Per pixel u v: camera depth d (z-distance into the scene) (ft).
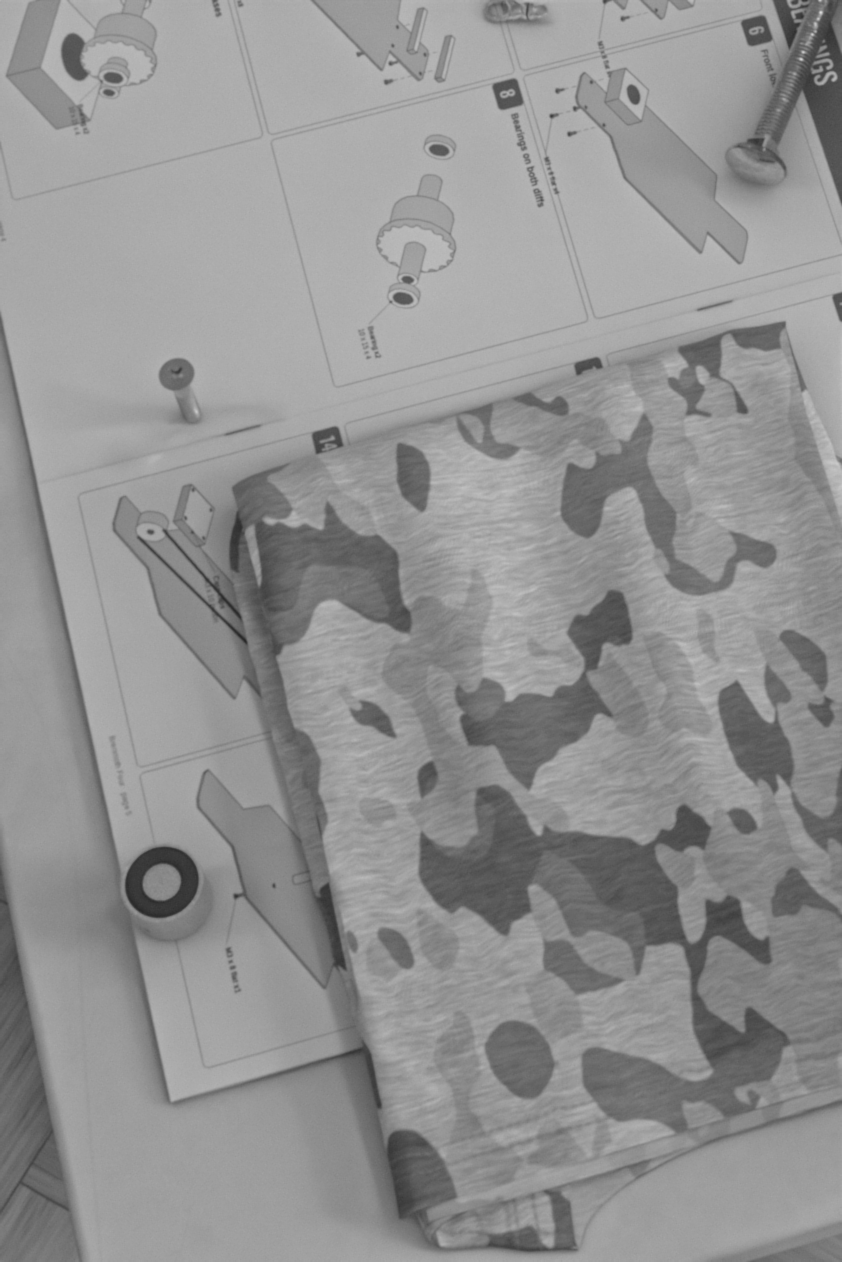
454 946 3.615
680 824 3.654
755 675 3.735
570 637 3.761
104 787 3.723
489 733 3.688
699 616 3.755
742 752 3.688
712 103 4.079
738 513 3.803
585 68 4.101
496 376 3.927
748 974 3.605
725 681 3.727
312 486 3.795
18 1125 6.006
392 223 4.015
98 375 3.935
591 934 3.621
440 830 3.662
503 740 3.687
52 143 4.064
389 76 4.098
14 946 6.142
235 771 3.730
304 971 3.635
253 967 3.637
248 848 3.693
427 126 4.069
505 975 3.602
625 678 3.728
